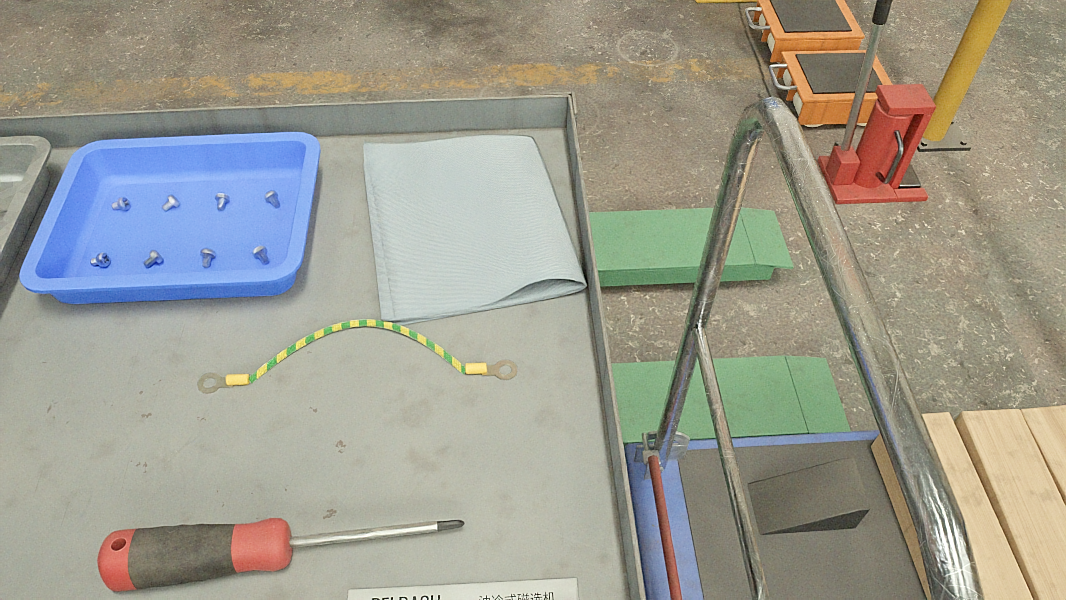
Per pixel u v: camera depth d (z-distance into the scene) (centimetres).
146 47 220.2
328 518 48.3
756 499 115.8
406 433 52.0
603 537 47.6
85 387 54.0
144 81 210.4
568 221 64.1
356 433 52.0
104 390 53.9
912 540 110.0
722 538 112.5
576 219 64.2
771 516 113.4
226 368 55.1
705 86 209.2
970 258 171.6
